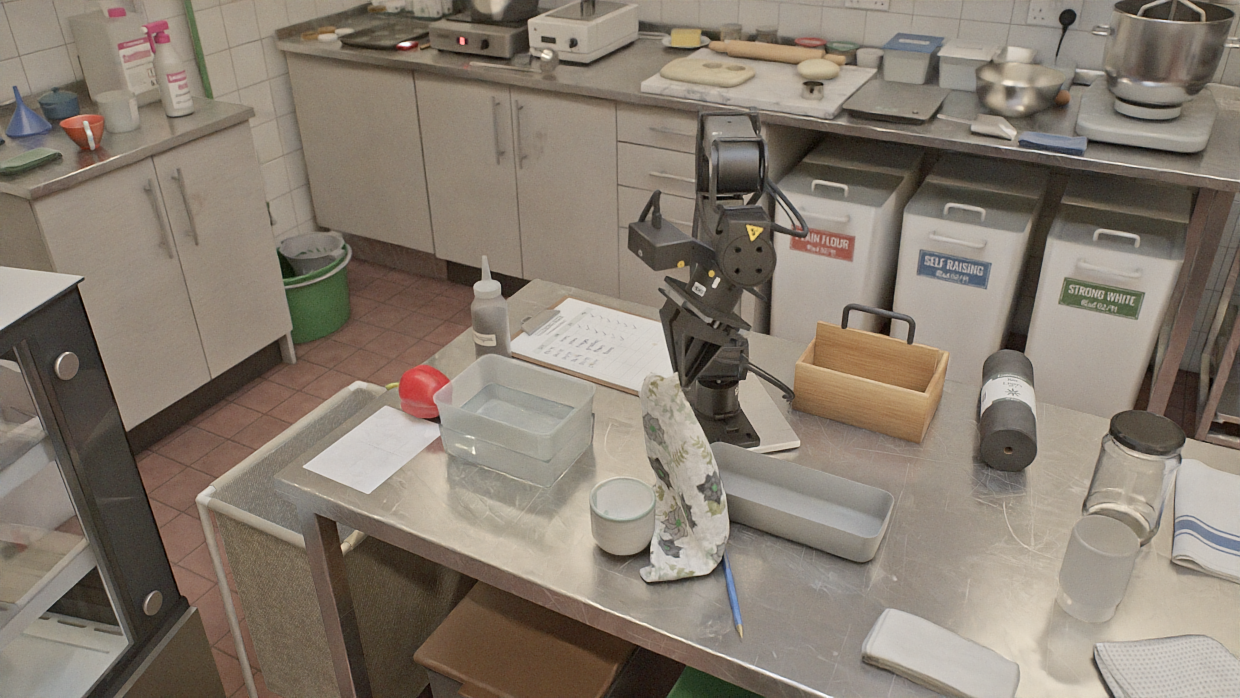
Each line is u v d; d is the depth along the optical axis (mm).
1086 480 1370
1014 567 1226
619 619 1171
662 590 1201
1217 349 3004
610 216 3280
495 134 3305
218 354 3041
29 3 2862
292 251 3561
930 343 2964
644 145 3098
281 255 3569
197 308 2928
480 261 3662
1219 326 3008
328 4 3877
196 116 2842
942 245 2798
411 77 3417
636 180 3165
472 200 3542
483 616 1632
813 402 1504
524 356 1670
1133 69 2442
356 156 3721
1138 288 2593
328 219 3959
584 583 1213
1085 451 1426
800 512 1318
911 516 1311
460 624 1618
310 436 1991
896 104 2745
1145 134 2459
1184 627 1139
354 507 1343
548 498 1354
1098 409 2807
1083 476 1378
